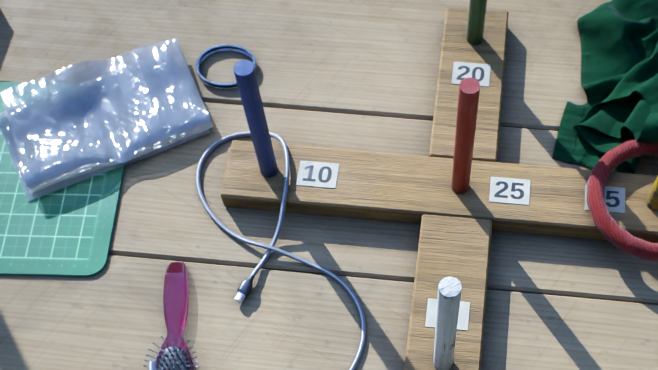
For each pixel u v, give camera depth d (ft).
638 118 2.846
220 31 3.203
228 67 3.136
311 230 2.865
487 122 2.942
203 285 2.788
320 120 3.040
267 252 2.813
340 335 2.715
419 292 2.690
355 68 3.130
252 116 2.575
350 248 2.837
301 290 2.778
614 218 2.789
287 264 2.816
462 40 3.083
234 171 2.872
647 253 2.686
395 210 2.812
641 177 2.850
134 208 2.904
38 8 3.254
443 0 3.253
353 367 2.656
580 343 2.697
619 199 2.815
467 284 2.700
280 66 3.136
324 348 2.698
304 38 3.186
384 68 3.129
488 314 2.739
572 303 2.752
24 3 3.264
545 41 3.172
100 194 2.915
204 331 2.724
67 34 3.203
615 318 2.730
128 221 2.884
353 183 2.850
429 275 2.713
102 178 2.940
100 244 2.839
